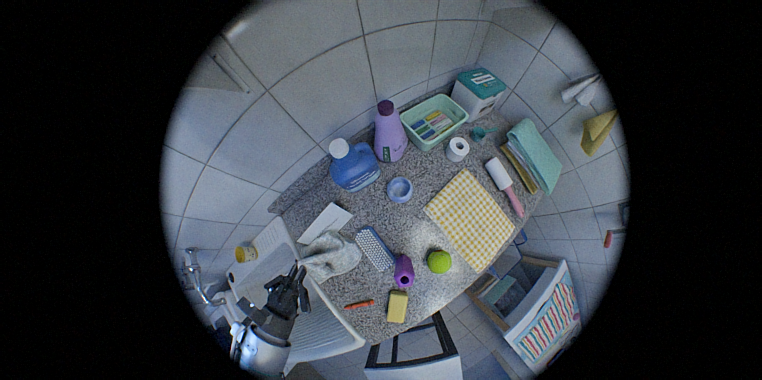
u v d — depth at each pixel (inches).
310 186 17.32
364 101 13.15
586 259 11.69
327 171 17.46
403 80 13.54
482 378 25.90
